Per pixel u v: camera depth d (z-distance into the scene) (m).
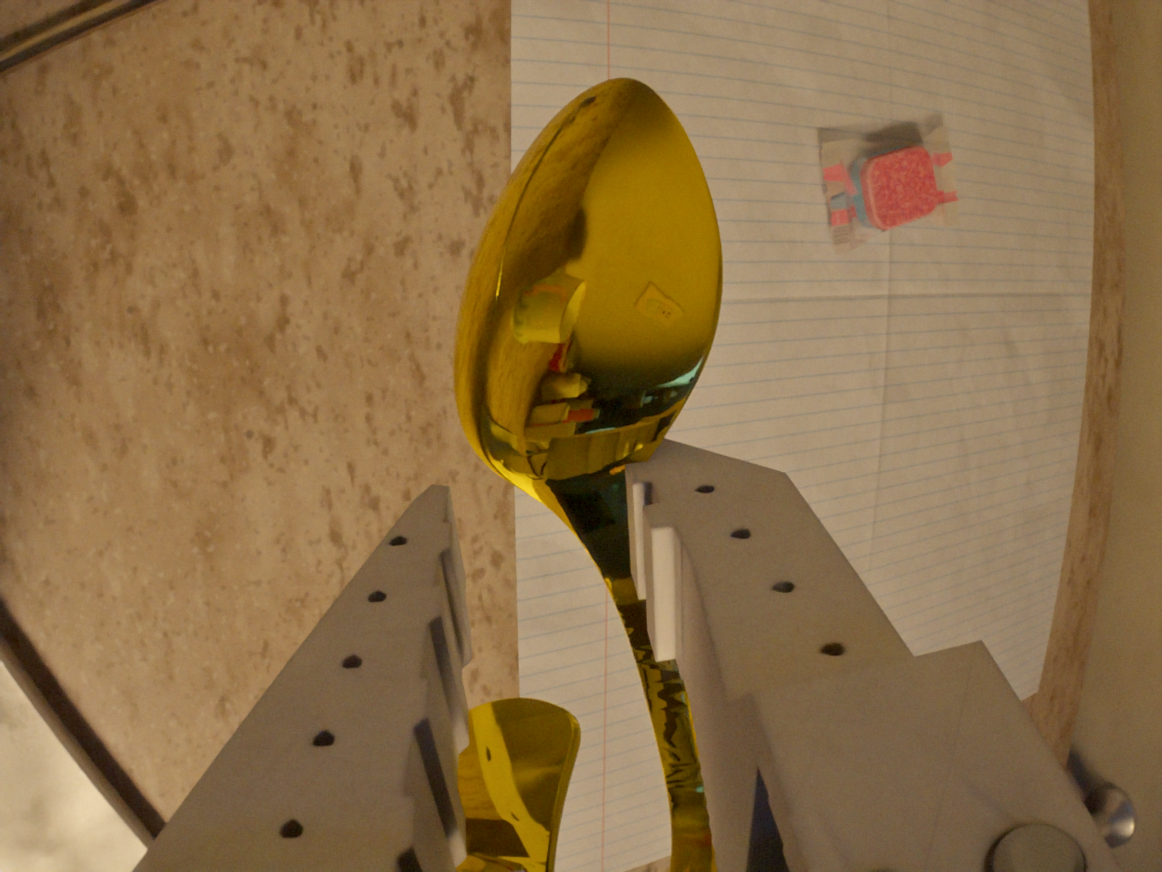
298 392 0.248
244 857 0.062
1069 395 0.412
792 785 0.053
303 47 0.227
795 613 0.082
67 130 0.203
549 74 0.260
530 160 0.134
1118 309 0.423
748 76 0.292
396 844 0.063
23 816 0.218
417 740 0.076
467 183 0.257
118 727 0.240
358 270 0.248
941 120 0.337
